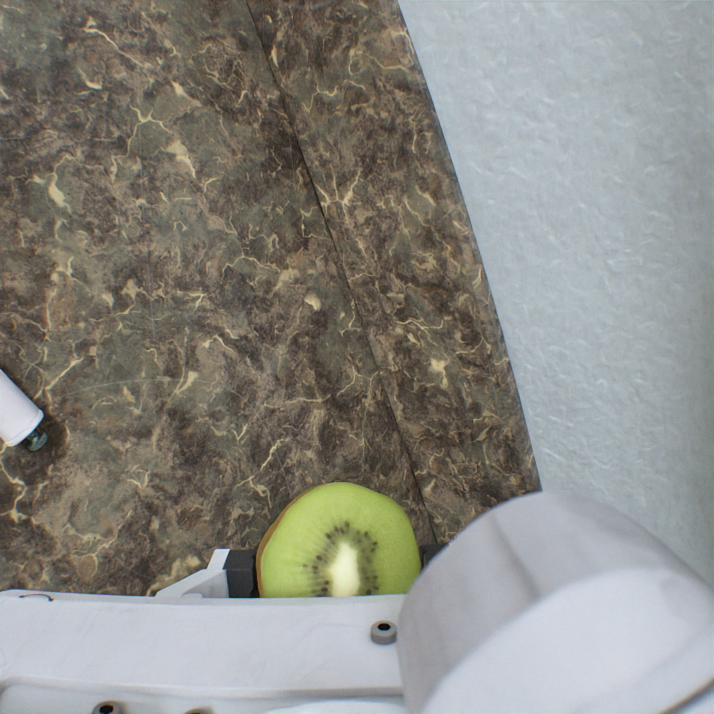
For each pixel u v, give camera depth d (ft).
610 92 0.905
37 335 0.833
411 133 1.094
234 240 1.128
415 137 1.093
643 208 0.963
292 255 1.242
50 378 0.845
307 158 1.261
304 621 0.442
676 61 0.818
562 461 1.298
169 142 1.022
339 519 0.597
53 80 0.851
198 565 1.022
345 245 1.309
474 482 1.397
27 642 0.400
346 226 1.284
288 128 1.252
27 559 0.795
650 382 1.095
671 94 0.848
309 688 0.365
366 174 1.195
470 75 1.034
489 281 1.212
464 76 1.041
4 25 0.782
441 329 1.260
